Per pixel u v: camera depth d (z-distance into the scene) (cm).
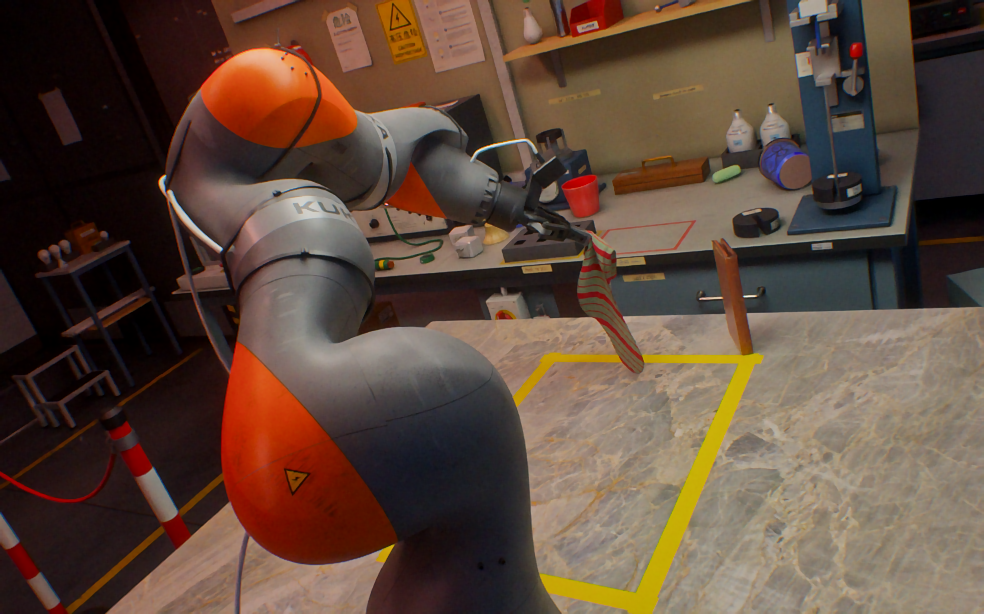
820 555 89.7
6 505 348.9
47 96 434.1
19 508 342.2
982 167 314.4
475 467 60.3
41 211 493.9
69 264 427.2
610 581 95.6
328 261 69.4
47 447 397.9
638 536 101.3
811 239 164.8
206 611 112.8
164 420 385.6
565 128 258.6
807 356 128.2
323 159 91.7
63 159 455.8
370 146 98.3
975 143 311.5
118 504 319.0
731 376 129.3
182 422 376.9
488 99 266.9
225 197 77.7
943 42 296.8
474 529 63.3
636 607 90.6
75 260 430.9
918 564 84.5
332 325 68.6
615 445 121.0
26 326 569.5
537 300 215.2
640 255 185.3
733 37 221.0
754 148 220.4
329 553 58.4
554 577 98.9
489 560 64.1
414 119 111.5
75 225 483.0
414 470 57.5
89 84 412.4
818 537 92.3
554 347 157.8
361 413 57.0
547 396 140.7
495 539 63.9
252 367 62.1
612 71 242.0
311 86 83.5
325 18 281.7
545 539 105.9
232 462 58.9
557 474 118.5
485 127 264.4
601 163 258.6
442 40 264.1
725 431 116.2
